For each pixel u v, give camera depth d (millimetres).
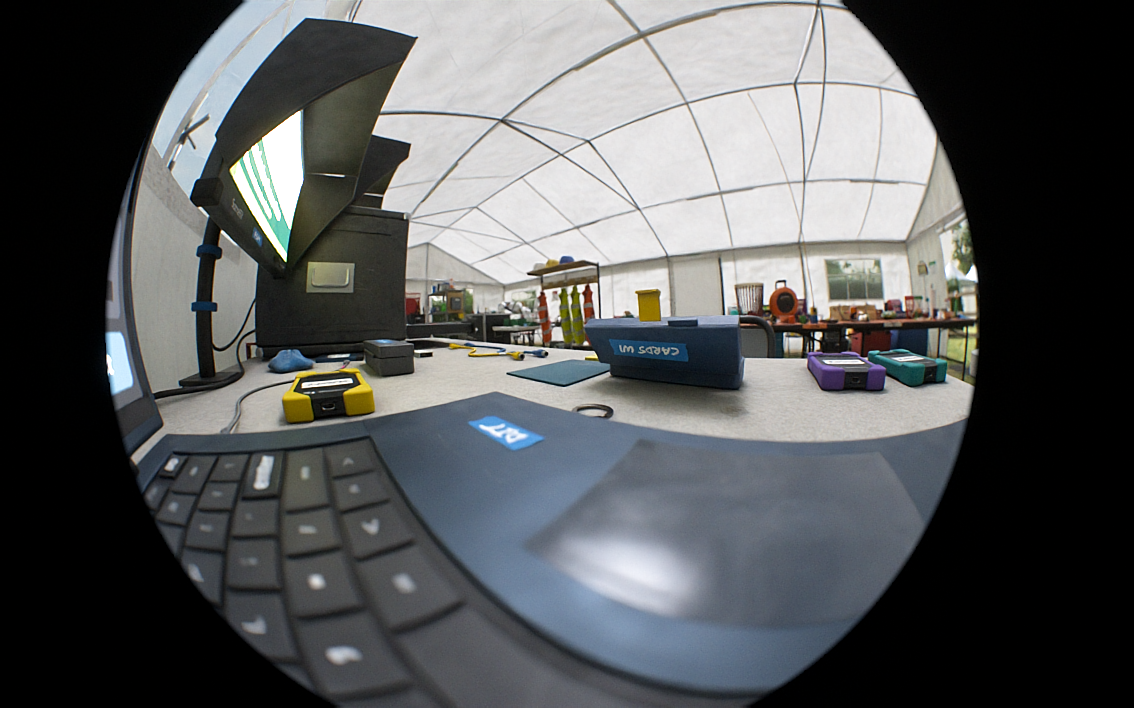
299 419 120
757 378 212
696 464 68
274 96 65
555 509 56
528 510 56
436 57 863
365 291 506
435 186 2972
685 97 1841
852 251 2067
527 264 7369
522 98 1679
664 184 3356
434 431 106
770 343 443
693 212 3676
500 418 127
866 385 87
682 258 4862
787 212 2632
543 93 1659
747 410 141
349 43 95
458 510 54
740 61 920
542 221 5215
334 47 85
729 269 4135
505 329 3637
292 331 372
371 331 517
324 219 401
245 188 106
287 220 297
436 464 78
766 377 208
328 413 141
